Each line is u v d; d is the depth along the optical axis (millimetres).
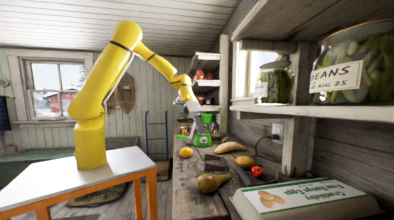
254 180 438
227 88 1108
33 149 1736
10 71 1596
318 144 444
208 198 354
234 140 942
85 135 465
